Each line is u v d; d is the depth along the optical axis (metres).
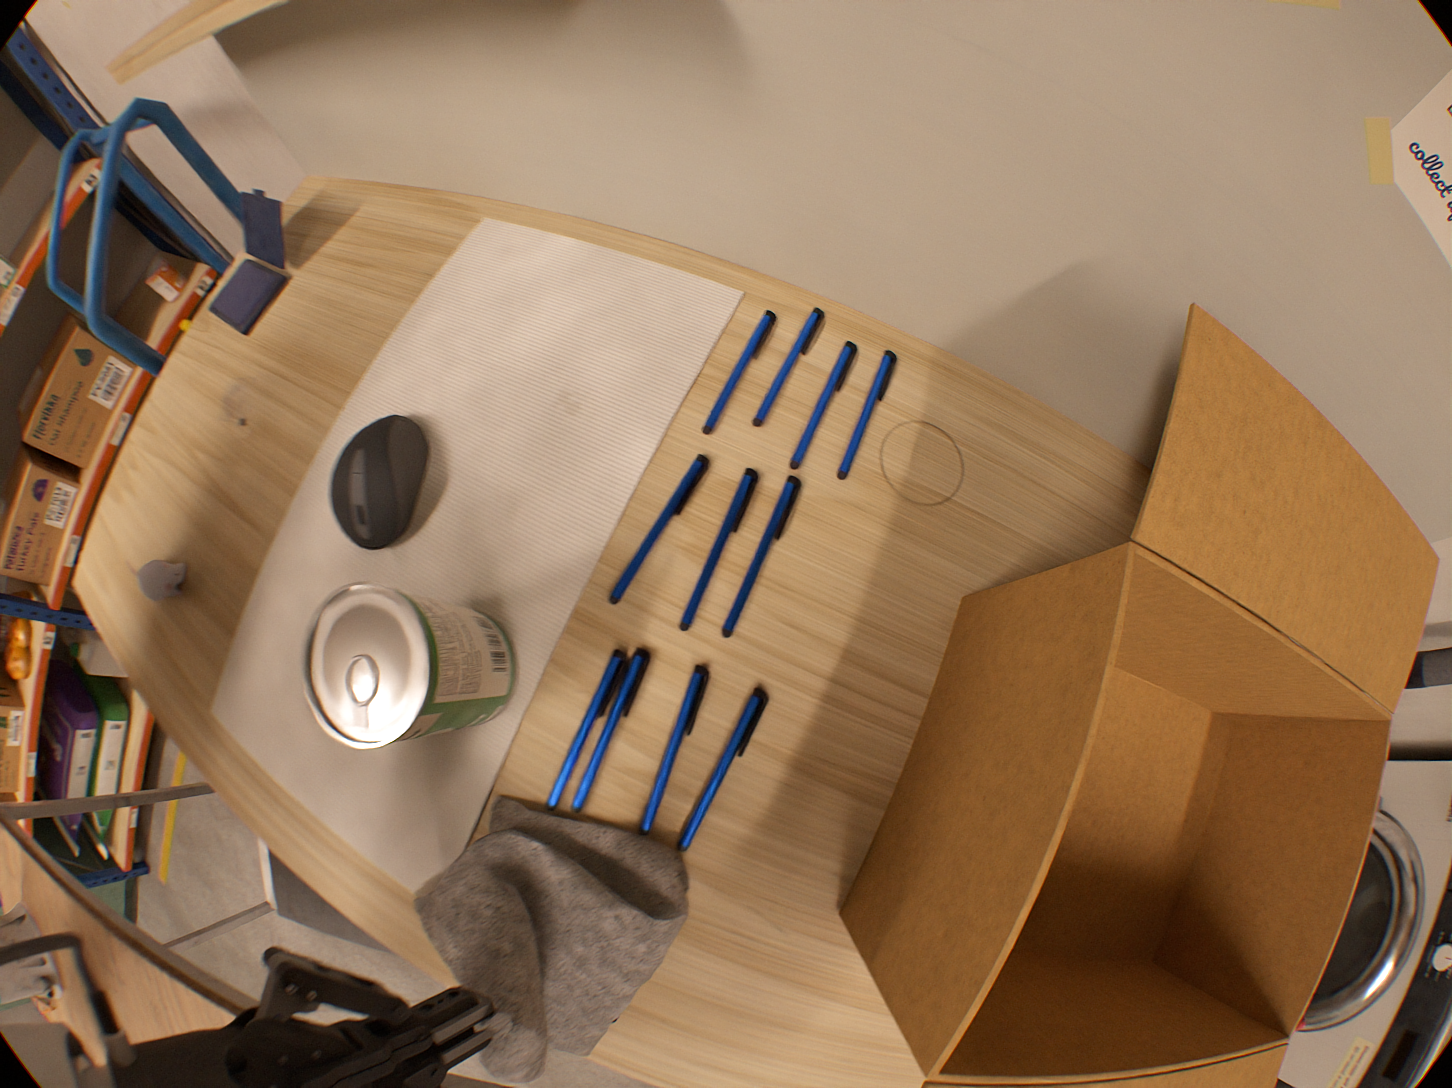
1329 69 0.056
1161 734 0.295
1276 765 0.232
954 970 0.148
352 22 0.208
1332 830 0.159
